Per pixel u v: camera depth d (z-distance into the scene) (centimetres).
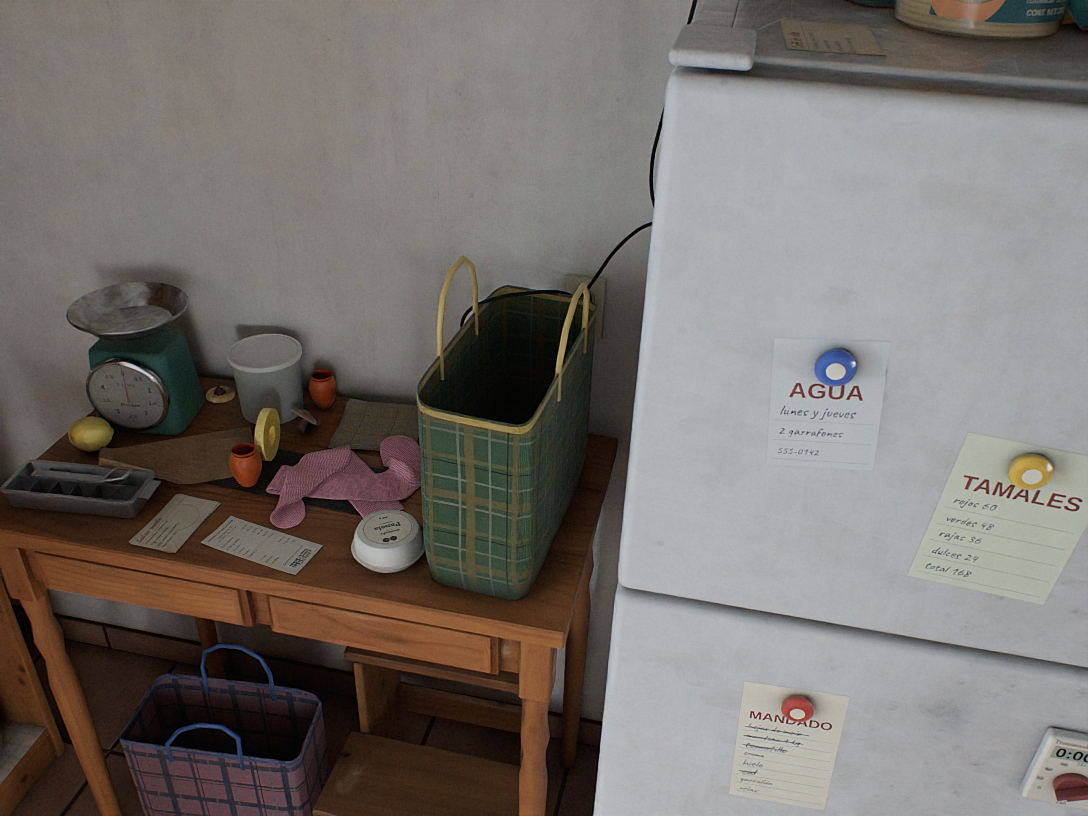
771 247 72.7
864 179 68.6
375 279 166.5
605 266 155.8
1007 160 65.8
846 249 71.6
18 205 174.6
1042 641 86.9
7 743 203.3
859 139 67.2
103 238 174.4
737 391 80.0
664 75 137.9
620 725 105.4
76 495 148.5
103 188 168.7
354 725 222.3
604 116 142.9
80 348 189.7
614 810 113.7
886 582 87.2
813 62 71.2
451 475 124.9
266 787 180.9
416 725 222.9
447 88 145.8
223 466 158.4
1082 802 94.3
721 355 78.5
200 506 149.8
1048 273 69.3
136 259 175.3
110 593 147.8
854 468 81.5
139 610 230.1
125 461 159.4
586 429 152.5
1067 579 82.8
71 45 155.4
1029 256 68.9
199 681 192.1
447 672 180.2
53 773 208.8
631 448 86.0
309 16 144.5
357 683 186.7
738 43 69.7
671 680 99.9
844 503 83.6
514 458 120.2
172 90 155.8
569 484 146.5
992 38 80.1
